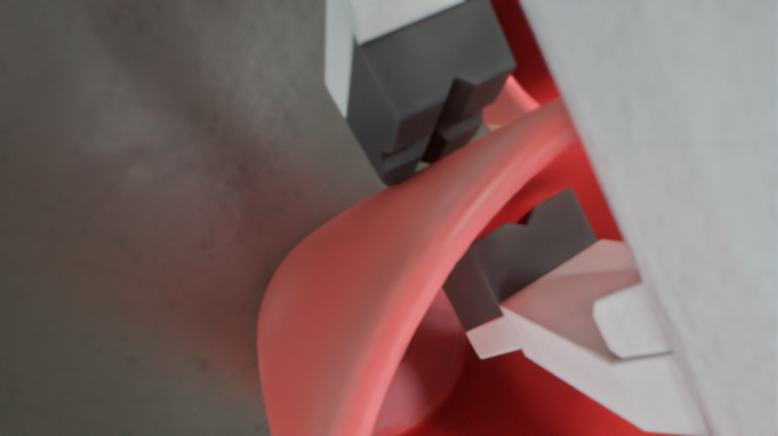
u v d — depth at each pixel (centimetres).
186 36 8.7
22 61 7.7
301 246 9.3
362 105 5.2
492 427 14.6
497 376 14.8
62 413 10.1
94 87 8.3
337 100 5.6
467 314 6.1
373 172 11.9
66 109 8.2
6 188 8.2
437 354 14.9
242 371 12.0
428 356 14.7
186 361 11.1
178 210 9.8
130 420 10.9
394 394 14.5
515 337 5.3
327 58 5.2
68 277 9.2
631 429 11.6
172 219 9.8
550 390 13.3
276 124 10.2
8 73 7.6
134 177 9.1
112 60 8.3
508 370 14.5
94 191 8.9
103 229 9.2
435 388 15.5
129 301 9.9
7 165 8.0
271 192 10.7
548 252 5.4
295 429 5.0
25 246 8.6
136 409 10.9
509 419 14.3
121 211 9.2
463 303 6.0
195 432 12.0
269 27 9.4
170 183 9.5
